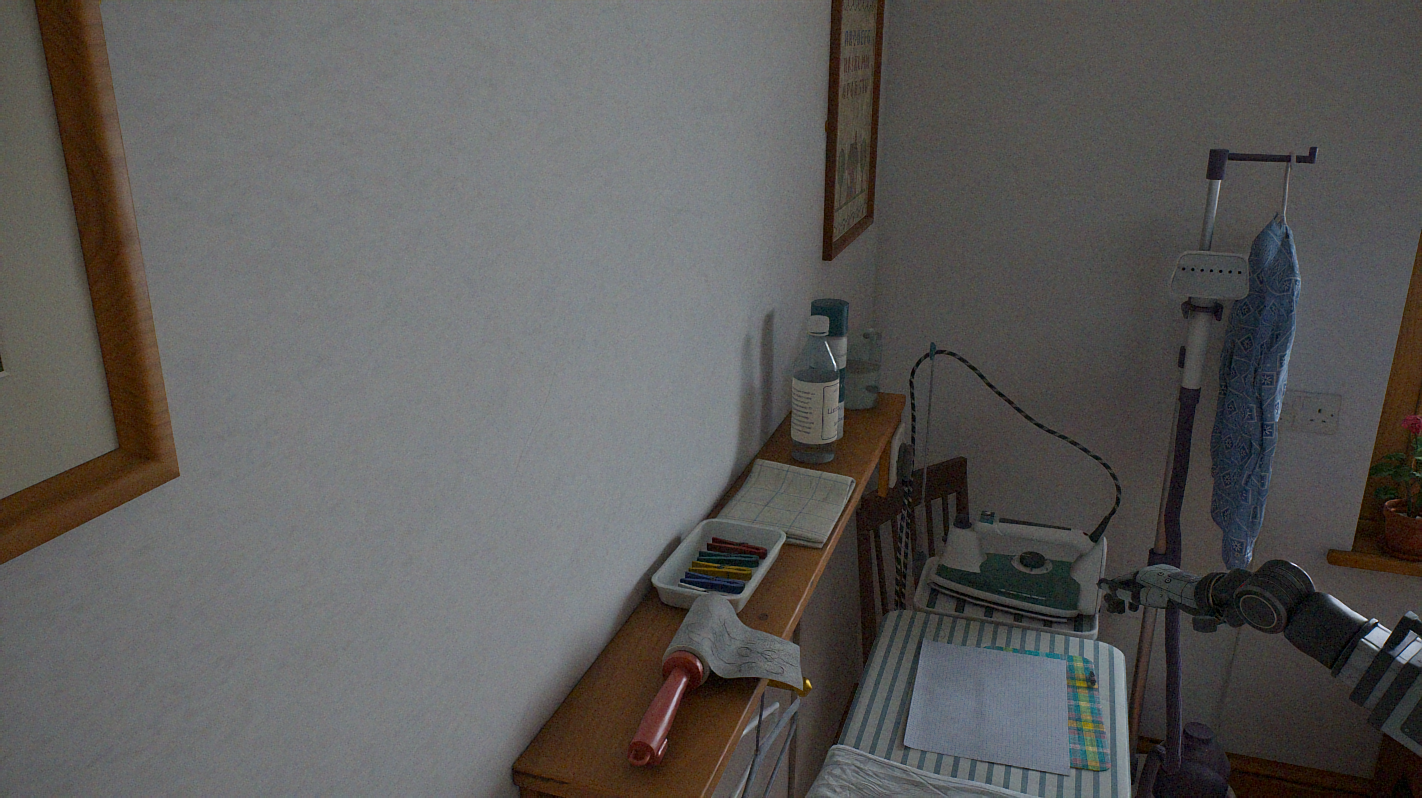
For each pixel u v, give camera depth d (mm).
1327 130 2096
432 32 711
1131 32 2150
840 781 1396
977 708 1550
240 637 599
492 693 891
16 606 464
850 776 1406
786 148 1595
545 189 885
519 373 877
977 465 2531
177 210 525
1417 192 2081
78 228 466
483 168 790
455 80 743
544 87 865
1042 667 1648
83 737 505
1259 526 1911
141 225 505
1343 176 2112
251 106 564
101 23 454
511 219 837
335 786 698
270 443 605
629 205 1056
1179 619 2038
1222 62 2116
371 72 655
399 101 685
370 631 716
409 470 740
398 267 703
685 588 1209
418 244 721
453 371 780
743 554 1279
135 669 530
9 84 429
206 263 546
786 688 1156
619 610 1147
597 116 965
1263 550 2383
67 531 465
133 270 483
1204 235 1987
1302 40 2063
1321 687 2437
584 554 1042
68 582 488
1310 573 2367
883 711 1546
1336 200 2128
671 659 1025
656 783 916
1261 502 1892
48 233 453
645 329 1132
